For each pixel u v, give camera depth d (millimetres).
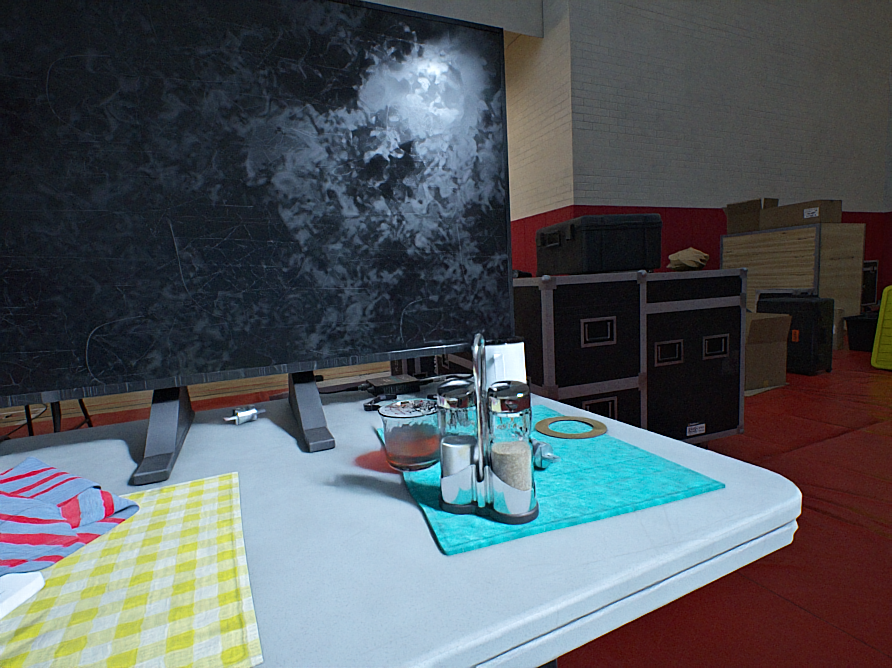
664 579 356
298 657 275
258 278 678
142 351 627
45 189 571
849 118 8832
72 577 367
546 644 310
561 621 311
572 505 432
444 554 372
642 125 6681
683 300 2045
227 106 643
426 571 351
